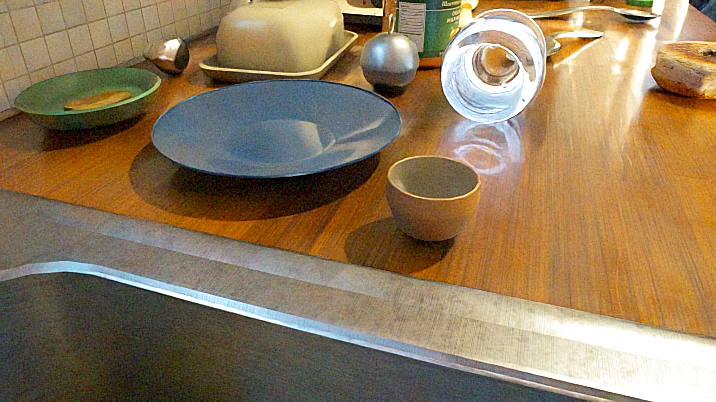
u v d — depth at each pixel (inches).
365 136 11.43
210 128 12.17
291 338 7.31
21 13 13.93
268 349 7.58
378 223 9.44
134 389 9.40
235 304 7.48
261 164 10.90
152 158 11.74
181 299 7.70
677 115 14.33
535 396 6.36
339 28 18.77
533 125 13.55
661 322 7.22
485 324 7.08
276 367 7.72
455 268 8.30
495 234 9.14
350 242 8.92
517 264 8.40
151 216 9.61
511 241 8.96
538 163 11.60
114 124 13.49
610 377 6.27
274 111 13.34
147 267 8.13
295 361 7.51
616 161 11.72
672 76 15.33
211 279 7.89
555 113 14.33
